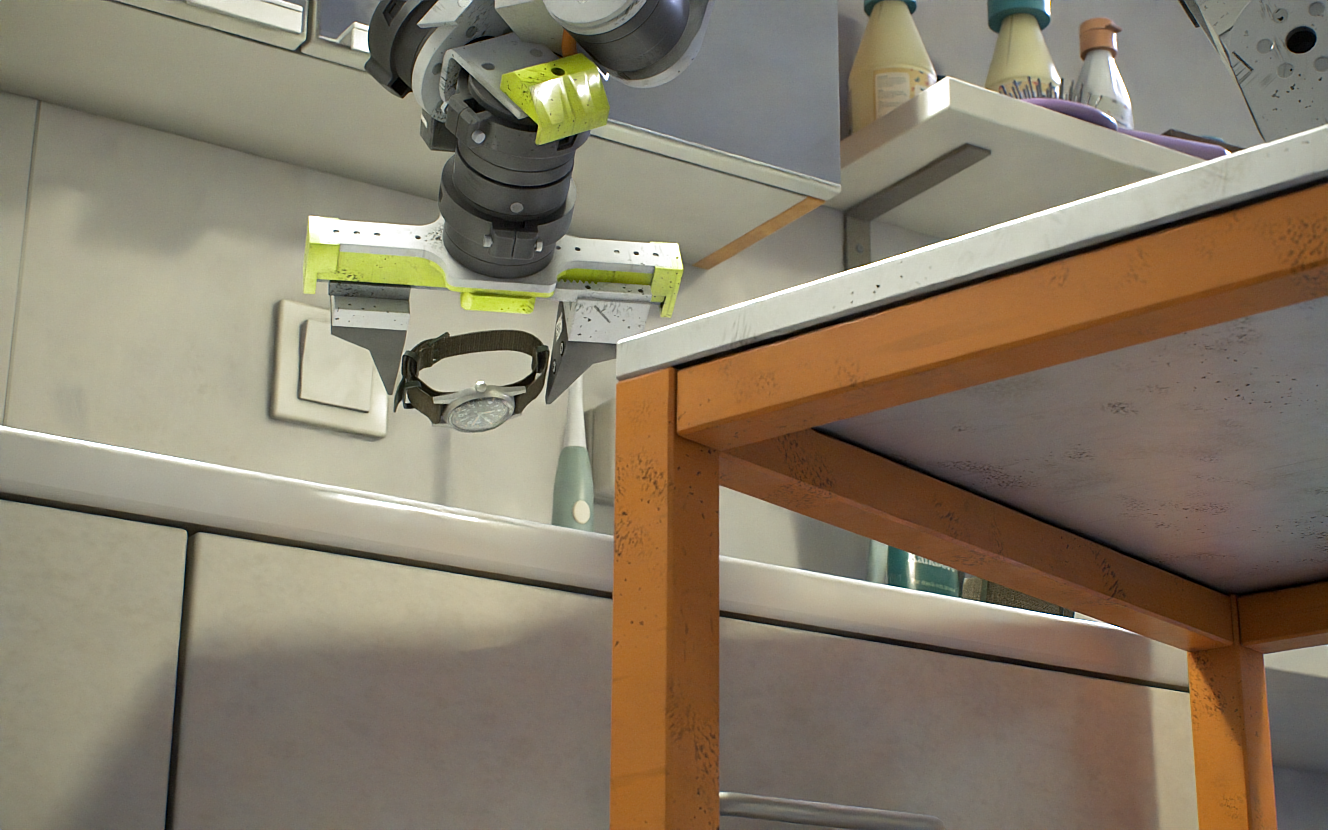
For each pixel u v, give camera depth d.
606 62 1.084
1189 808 1.161
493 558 0.977
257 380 1.493
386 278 1.134
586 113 1.058
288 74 1.424
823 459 0.886
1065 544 1.013
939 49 1.922
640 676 0.796
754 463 0.852
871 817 0.998
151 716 0.878
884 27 1.799
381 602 0.945
